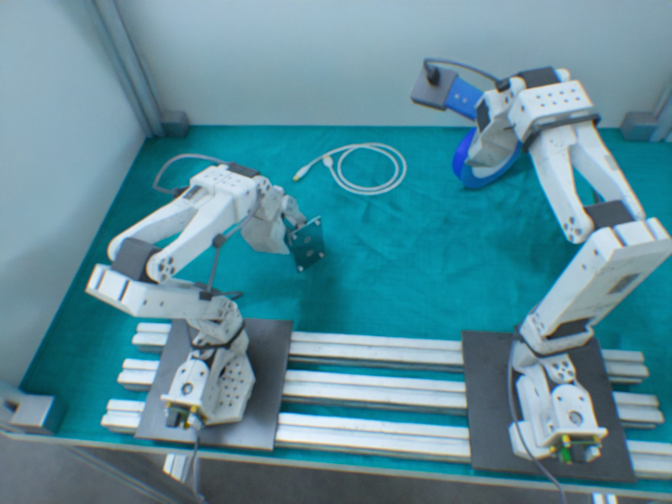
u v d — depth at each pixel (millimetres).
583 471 466
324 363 590
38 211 629
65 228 684
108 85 777
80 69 704
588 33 703
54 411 557
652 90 765
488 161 485
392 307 638
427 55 757
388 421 545
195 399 458
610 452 475
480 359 546
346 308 642
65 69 671
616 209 344
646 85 759
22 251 603
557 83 390
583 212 345
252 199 438
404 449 497
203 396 474
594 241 327
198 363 488
